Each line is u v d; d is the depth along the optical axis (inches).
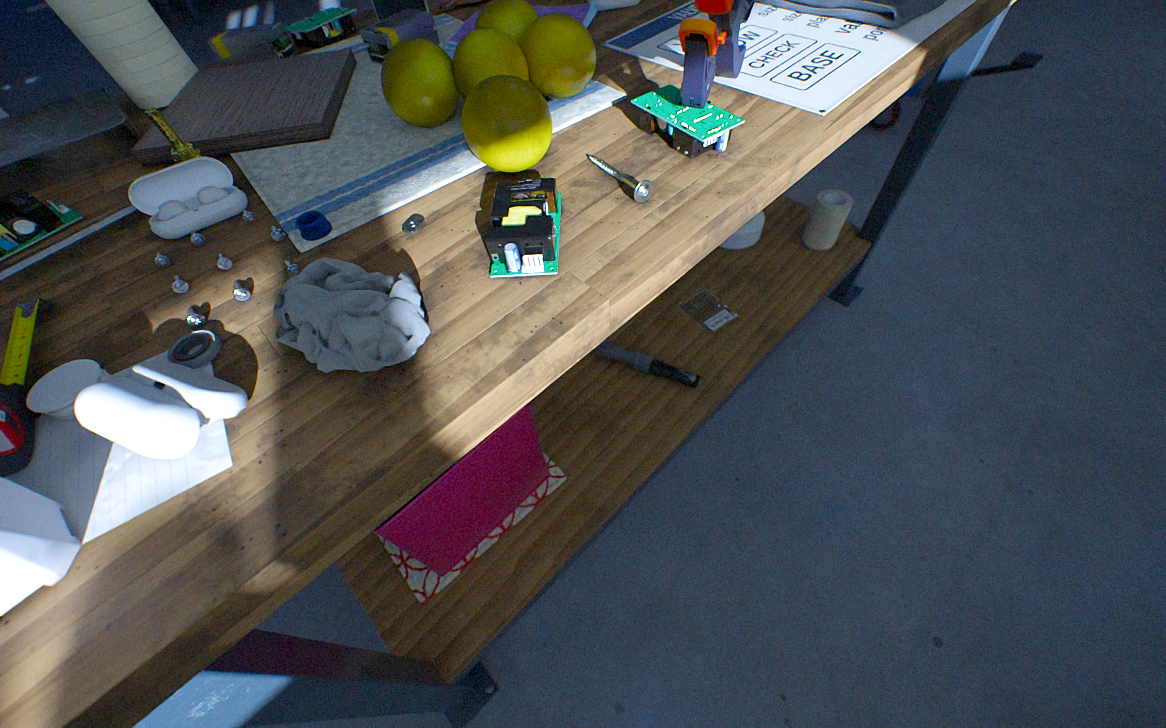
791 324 43.97
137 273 15.15
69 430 11.55
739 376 40.90
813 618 36.89
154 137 19.19
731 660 35.62
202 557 9.43
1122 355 49.18
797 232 51.72
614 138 18.10
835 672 34.72
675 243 14.16
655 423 38.71
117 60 20.94
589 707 34.51
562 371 13.34
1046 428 44.95
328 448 10.74
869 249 50.49
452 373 11.78
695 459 45.59
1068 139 73.12
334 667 18.13
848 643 35.74
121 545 9.70
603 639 37.04
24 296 14.85
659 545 41.02
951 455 44.01
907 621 36.32
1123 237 59.51
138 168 19.37
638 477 36.00
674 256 14.31
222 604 8.93
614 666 35.92
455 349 12.25
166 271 15.10
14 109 110.53
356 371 12.04
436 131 19.15
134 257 15.68
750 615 37.32
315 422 11.19
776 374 50.82
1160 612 35.51
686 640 36.61
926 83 69.25
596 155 17.46
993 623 35.85
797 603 37.59
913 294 56.28
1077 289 54.95
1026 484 41.92
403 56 17.04
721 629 36.88
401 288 12.08
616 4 26.40
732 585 38.71
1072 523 39.71
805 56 21.04
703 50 14.83
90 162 19.37
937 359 50.51
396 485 10.76
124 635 8.66
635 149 17.52
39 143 21.29
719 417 48.17
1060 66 87.23
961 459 43.72
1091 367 48.59
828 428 46.56
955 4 23.37
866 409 47.52
